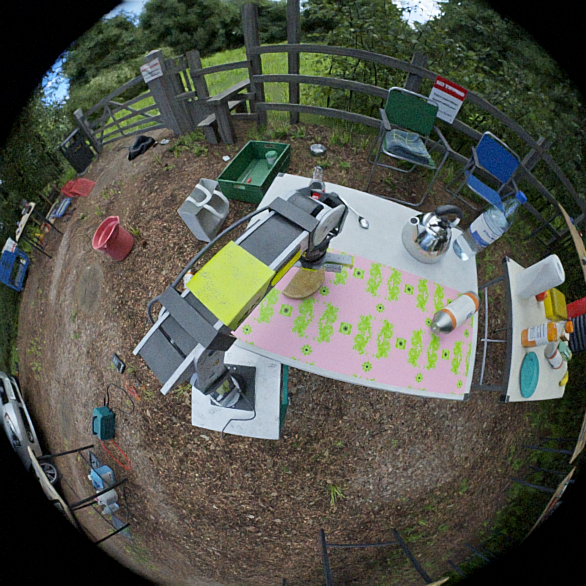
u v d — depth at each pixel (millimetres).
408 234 510
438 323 427
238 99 1502
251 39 829
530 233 1530
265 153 1602
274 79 1248
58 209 1550
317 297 497
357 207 605
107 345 1036
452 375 424
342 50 860
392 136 1173
